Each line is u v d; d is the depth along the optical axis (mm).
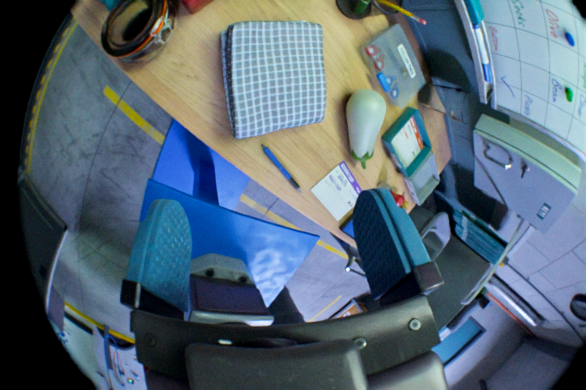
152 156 916
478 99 407
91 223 733
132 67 176
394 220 84
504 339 1457
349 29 328
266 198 1457
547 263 458
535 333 908
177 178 1050
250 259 536
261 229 509
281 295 1550
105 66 478
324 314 2917
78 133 503
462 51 328
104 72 492
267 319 420
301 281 2137
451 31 303
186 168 1059
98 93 523
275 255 575
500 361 1233
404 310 51
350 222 566
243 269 488
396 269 74
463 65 362
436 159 683
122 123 717
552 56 113
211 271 429
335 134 431
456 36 304
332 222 551
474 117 474
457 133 611
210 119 296
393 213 87
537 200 331
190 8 163
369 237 98
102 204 776
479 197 776
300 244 603
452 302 1052
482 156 465
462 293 1043
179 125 931
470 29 209
